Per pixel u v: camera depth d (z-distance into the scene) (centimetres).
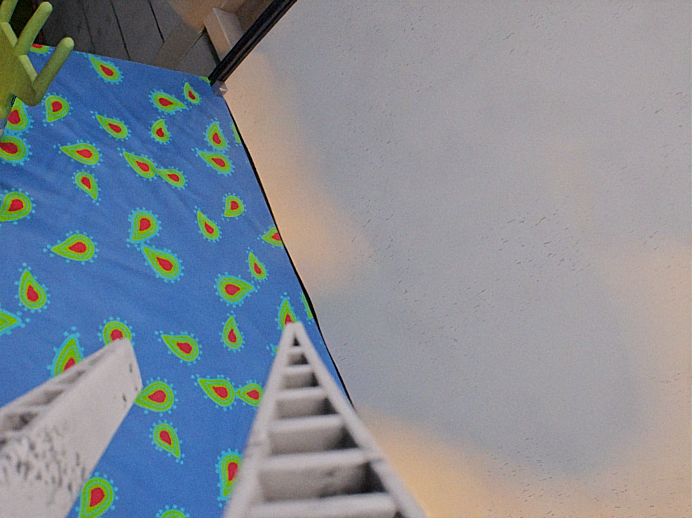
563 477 54.1
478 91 57.2
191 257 64.0
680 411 46.0
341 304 72.4
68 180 55.7
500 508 59.0
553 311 53.8
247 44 77.5
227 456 54.2
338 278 72.8
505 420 57.9
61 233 52.2
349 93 69.2
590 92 49.7
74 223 53.9
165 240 62.3
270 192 79.9
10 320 44.0
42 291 47.8
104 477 43.7
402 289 65.6
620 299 49.2
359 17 66.9
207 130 77.6
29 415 9.2
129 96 68.8
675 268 45.6
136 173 63.7
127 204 60.5
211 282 64.5
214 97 82.7
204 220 68.6
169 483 48.0
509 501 58.3
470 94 57.8
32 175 52.5
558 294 53.4
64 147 57.2
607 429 50.8
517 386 56.6
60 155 56.3
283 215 78.0
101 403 11.2
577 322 52.1
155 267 59.4
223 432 55.4
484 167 58.0
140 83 71.6
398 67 64.0
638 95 46.8
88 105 62.7
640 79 46.4
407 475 67.5
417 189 63.5
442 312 62.3
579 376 52.1
